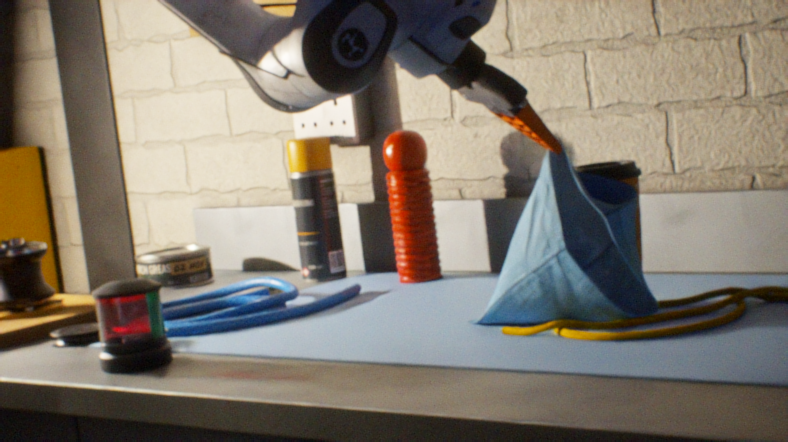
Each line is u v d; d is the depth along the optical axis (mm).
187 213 2768
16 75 3023
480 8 1718
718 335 1675
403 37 1743
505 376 1615
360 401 1581
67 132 2936
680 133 2106
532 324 1863
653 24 2107
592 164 1906
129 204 2866
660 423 1359
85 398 1840
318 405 1592
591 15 2167
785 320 1711
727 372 1503
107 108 2851
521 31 2247
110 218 2894
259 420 1652
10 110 3052
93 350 2065
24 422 1989
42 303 2305
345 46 1685
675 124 2109
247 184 2658
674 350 1628
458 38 1740
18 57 3010
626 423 1372
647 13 2110
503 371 1640
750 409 1369
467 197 2357
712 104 2068
